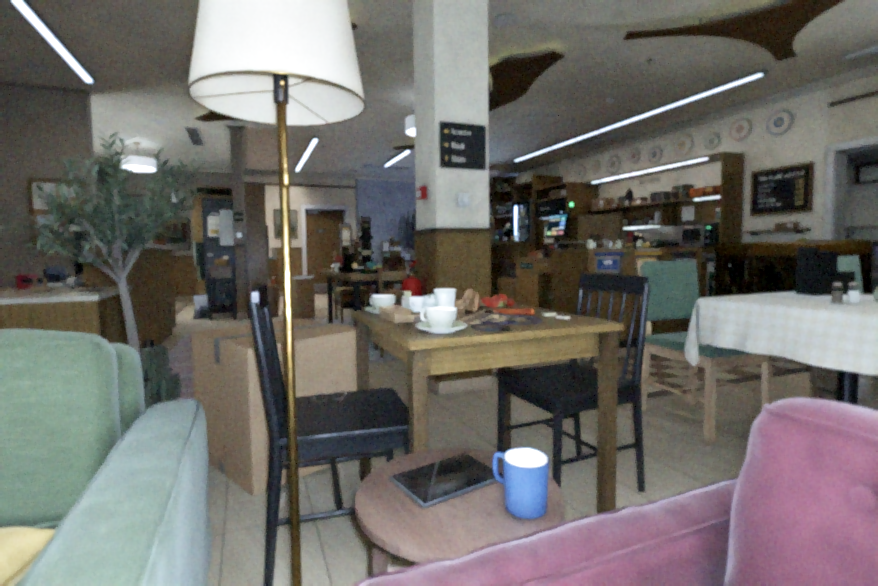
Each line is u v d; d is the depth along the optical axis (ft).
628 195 25.951
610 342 5.113
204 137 25.027
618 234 17.165
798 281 7.604
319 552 5.039
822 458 1.784
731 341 6.809
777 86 18.281
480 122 10.479
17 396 2.986
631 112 21.481
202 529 3.334
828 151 17.602
